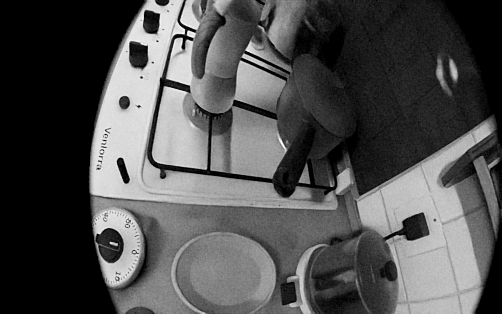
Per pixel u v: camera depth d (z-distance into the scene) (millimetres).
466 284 256
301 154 238
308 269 315
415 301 329
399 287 358
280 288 285
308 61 357
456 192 286
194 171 267
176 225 258
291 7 403
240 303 265
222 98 289
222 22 195
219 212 301
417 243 335
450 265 284
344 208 481
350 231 464
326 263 281
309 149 256
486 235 238
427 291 311
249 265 292
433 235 312
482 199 249
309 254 330
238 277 276
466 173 250
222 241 277
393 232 381
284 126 369
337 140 355
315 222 409
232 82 287
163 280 226
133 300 197
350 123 368
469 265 257
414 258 339
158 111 264
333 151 539
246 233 314
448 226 293
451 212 291
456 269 274
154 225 241
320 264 293
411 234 324
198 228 274
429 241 317
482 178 199
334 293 254
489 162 234
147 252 225
